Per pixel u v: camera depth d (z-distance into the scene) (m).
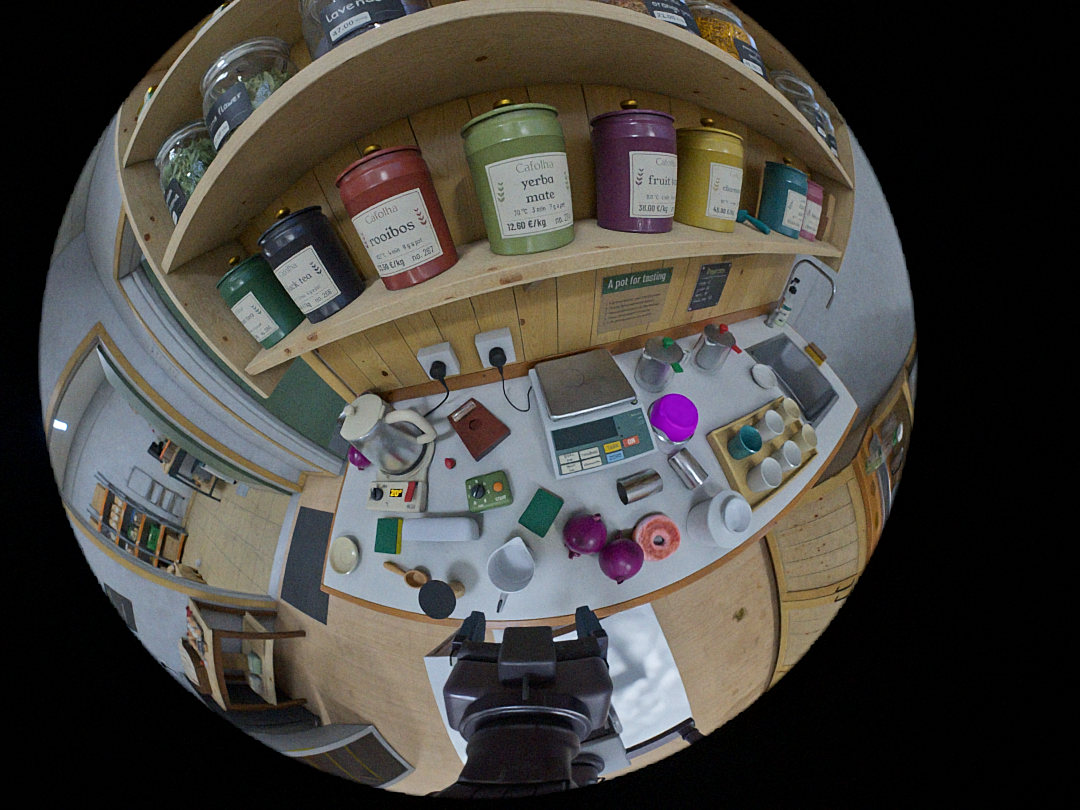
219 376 0.740
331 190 0.256
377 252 0.214
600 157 0.178
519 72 0.127
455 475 0.448
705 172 0.137
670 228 0.193
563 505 0.343
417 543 0.349
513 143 0.138
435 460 0.488
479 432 0.486
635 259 0.189
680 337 0.517
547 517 0.319
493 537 0.333
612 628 0.199
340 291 0.268
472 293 0.219
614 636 0.183
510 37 0.064
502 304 0.441
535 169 0.154
